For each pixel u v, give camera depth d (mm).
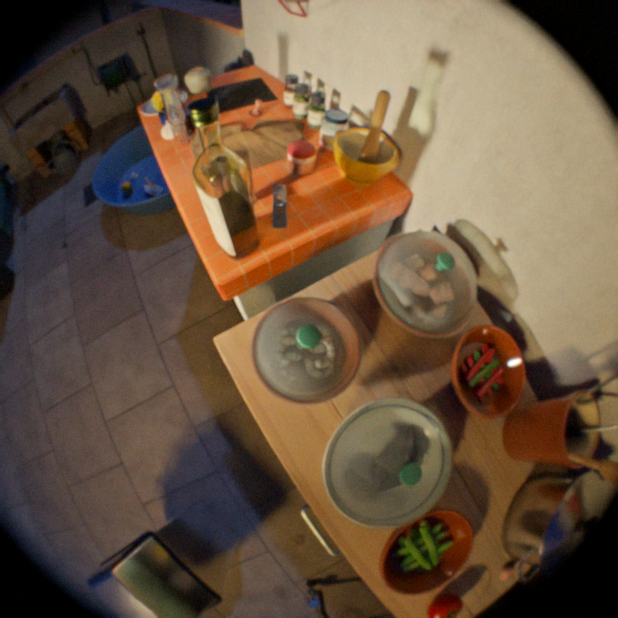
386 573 298
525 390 432
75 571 783
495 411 392
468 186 438
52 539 845
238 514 1038
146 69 1878
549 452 282
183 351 1306
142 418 1179
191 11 984
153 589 422
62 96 1346
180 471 1099
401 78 414
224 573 654
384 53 401
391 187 583
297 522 1032
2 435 1042
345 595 876
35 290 1411
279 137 627
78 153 1919
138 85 1981
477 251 497
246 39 764
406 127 487
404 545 329
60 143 1723
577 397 291
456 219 509
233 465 1123
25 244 1553
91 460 1077
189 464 1114
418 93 407
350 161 496
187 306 1390
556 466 368
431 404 429
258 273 529
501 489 365
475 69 280
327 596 876
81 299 1394
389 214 611
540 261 366
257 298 662
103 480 1046
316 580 914
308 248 551
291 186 575
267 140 627
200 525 835
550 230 323
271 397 433
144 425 1167
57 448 1076
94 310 1371
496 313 519
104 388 1219
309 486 383
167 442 1145
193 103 249
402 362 455
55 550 815
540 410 333
